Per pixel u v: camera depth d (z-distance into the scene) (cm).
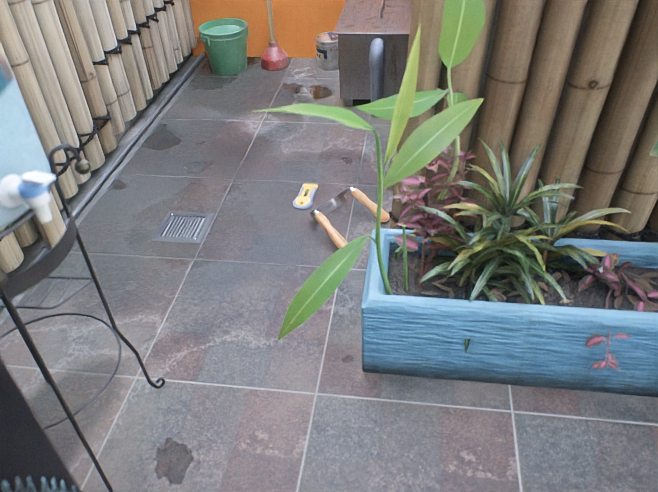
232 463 112.0
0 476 58.4
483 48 122.3
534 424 115.8
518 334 113.5
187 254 161.4
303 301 107.4
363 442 114.3
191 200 181.8
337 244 158.4
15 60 151.4
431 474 108.6
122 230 171.2
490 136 133.1
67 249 86.0
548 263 124.6
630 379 117.1
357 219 170.7
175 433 117.6
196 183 189.3
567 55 120.1
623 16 113.6
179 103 236.1
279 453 113.2
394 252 132.5
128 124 219.6
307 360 130.7
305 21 257.3
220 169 195.4
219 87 246.5
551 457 110.2
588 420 116.0
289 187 185.2
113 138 200.3
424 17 118.7
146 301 147.6
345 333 136.5
